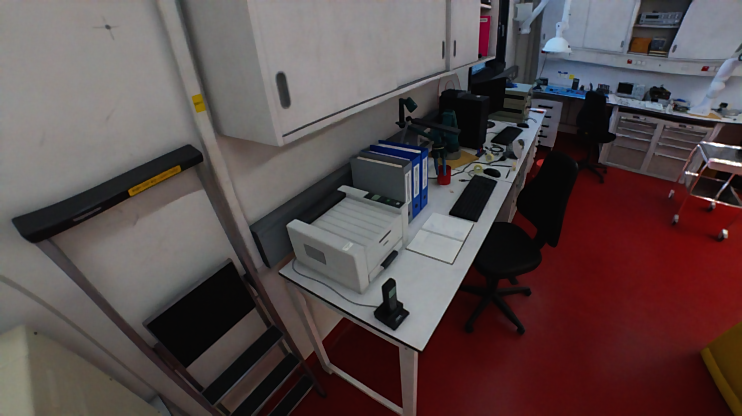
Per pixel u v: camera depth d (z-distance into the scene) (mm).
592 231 2596
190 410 1007
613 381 1452
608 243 2437
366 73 942
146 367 825
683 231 2476
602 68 3695
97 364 696
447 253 1209
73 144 556
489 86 2334
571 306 1932
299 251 1152
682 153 3093
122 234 699
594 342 1677
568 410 1365
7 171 489
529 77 4437
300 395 1355
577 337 1725
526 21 3595
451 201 1548
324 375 1654
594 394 1411
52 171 537
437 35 1332
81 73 535
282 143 729
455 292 1044
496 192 1600
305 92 751
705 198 2294
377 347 1802
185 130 787
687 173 2729
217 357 1084
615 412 1316
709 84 3064
